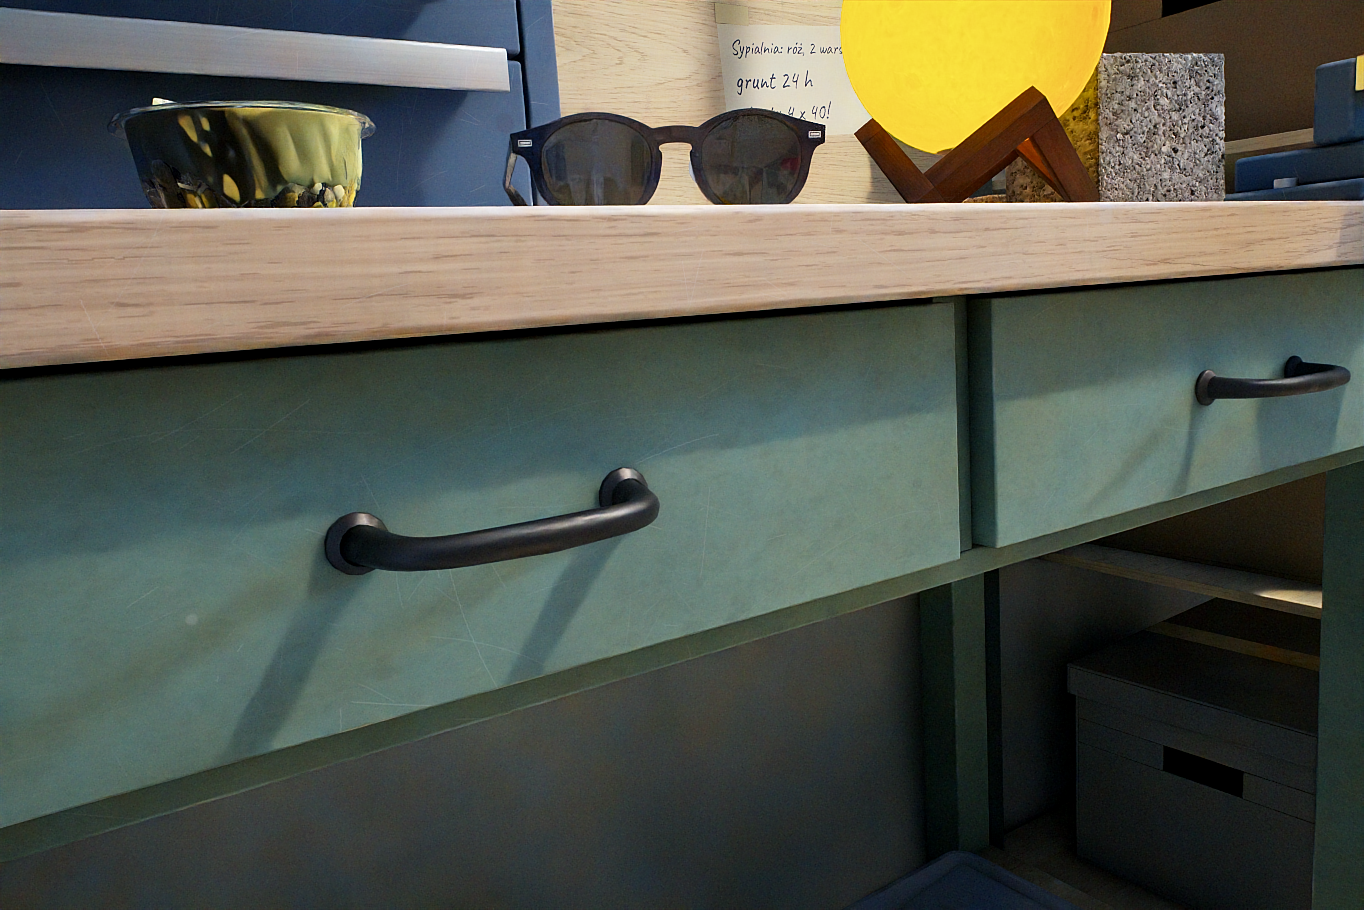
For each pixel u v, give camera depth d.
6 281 0.256
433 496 0.343
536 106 0.620
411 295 0.312
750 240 0.381
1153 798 1.203
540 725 0.994
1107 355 0.541
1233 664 1.227
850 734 1.228
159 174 0.350
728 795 1.132
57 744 0.289
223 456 0.306
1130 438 0.559
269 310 0.290
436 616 0.348
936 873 1.111
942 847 1.254
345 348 0.799
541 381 0.361
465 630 0.354
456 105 0.592
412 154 0.581
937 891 1.091
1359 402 0.703
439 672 0.350
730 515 0.413
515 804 0.987
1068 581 1.437
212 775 0.327
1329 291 0.665
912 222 0.426
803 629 1.171
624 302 0.354
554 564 0.371
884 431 0.456
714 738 1.114
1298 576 1.033
